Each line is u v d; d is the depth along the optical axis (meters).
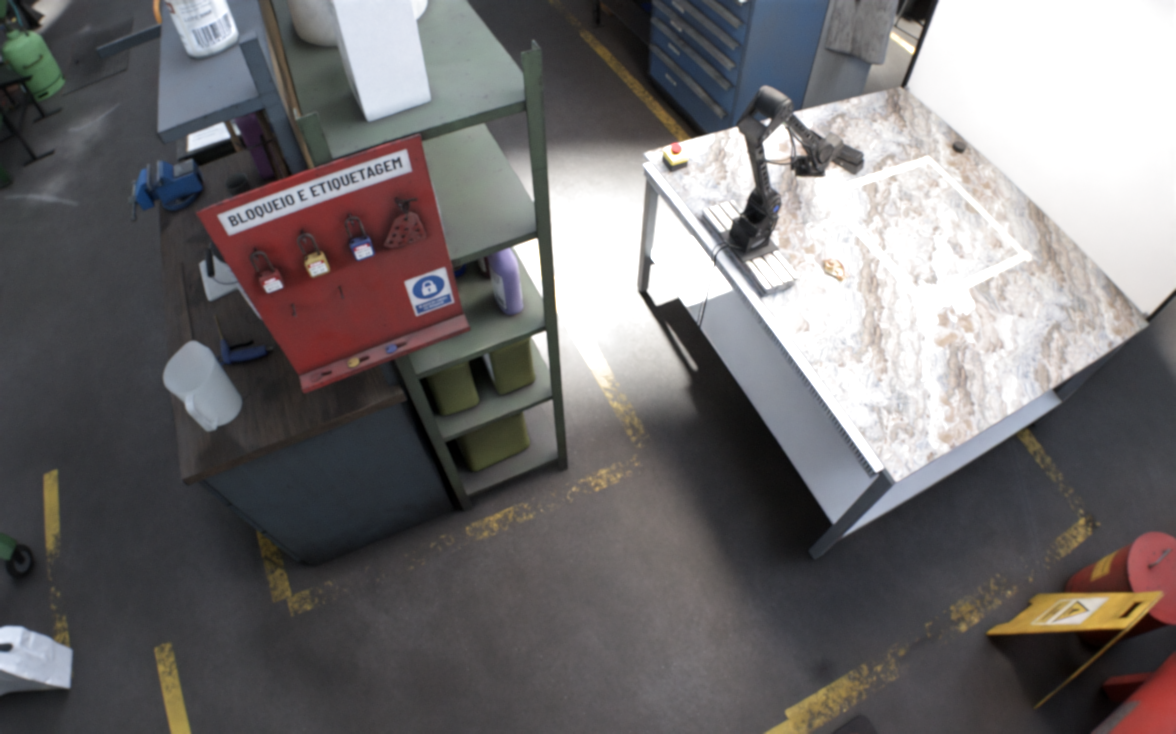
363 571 2.280
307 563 2.241
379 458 1.902
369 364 1.435
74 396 2.663
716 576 2.282
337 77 1.197
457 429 1.960
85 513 2.358
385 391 1.670
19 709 1.910
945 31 2.307
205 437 1.590
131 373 2.734
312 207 1.101
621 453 2.545
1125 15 1.621
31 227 3.298
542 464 2.389
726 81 3.067
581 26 4.269
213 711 1.981
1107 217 1.980
